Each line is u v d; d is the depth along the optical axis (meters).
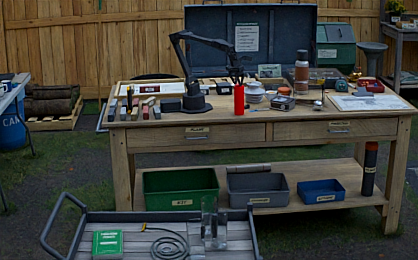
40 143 5.100
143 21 6.095
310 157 4.672
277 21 5.186
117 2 5.997
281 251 3.306
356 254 3.226
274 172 3.809
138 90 3.541
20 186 4.216
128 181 3.145
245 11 5.124
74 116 5.871
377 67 6.413
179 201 3.249
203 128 3.072
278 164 3.937
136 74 6.295
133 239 2.081
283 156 4.703
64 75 6.225
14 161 4.693
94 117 5.884
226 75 5.192
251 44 5.259
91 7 5.989
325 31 5.610
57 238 3.476
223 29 5.179
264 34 5.229
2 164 4.609
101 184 4.251
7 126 4.846
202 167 3.916
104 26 6.075
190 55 5.013
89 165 4.602
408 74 6.102
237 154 4.777
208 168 3.531
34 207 3.883
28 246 3.371
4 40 5.994
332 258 3.205
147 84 3.674
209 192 3.249
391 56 6.456
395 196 3.328
